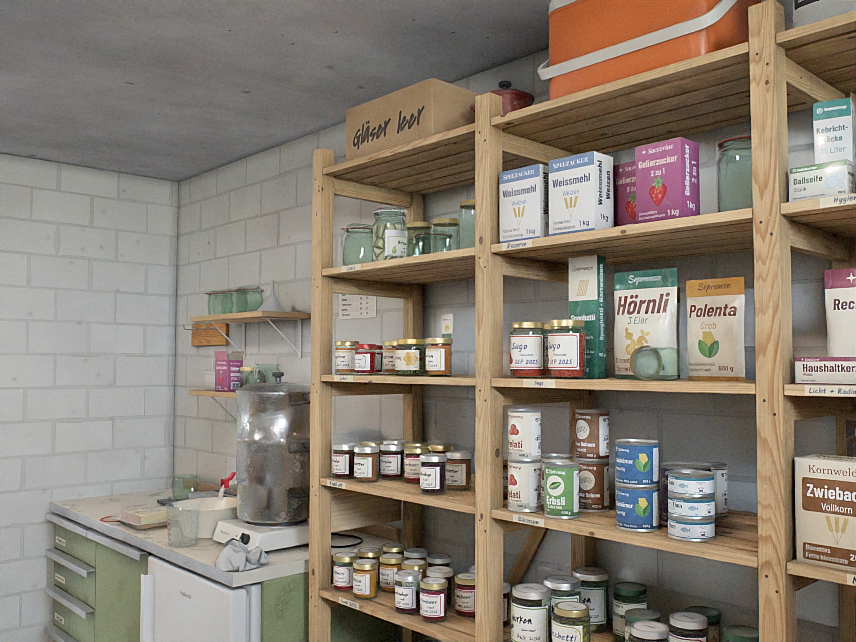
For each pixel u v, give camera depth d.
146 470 3.719
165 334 3.807
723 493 1.671
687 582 1.853
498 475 1.789
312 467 2.266
